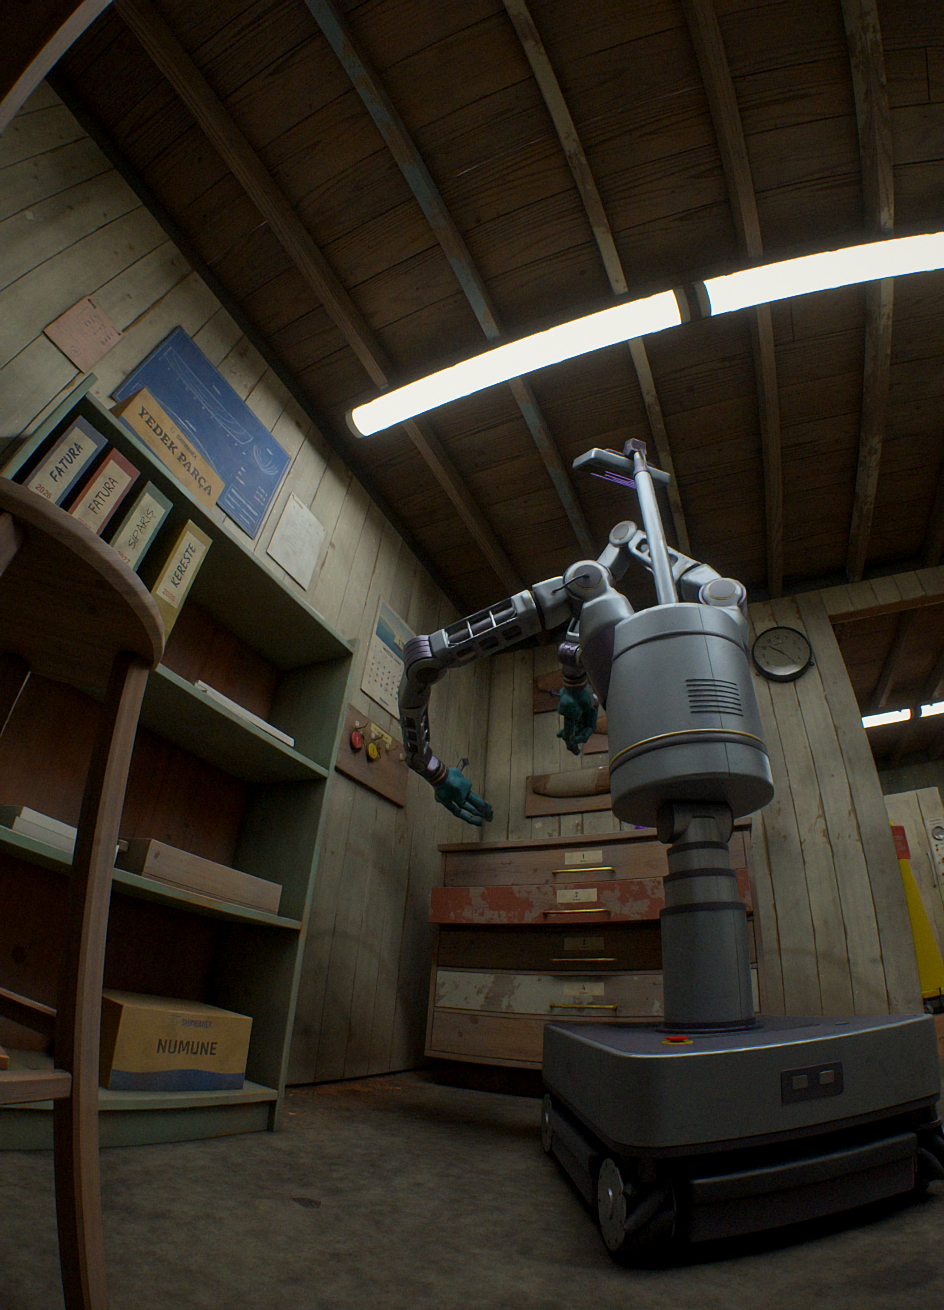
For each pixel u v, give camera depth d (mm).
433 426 2106
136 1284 293
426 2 874
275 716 1500
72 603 408
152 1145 643
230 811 1313
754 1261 409
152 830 1088
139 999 824
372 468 2301
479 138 1199
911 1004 1507
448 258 1431
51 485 736
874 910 1757
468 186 1323
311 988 1426
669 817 1020
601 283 1563
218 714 1026
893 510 2204
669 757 975
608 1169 543
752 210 1203
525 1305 366
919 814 3790
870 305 1420
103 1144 577
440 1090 1457
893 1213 438
